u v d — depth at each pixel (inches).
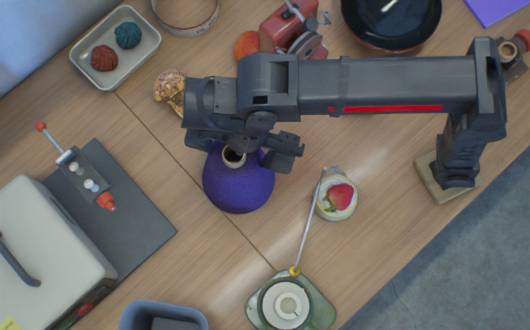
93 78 43.61
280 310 32.73
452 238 74.83
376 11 44.07
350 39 44.36
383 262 40.81
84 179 34.73
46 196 38.44
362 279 40.58
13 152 42.82
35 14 39.38
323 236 41.24
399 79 24.87
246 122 27.10
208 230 41.44
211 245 41.21
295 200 41.81
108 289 38.72
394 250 40.98
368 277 40.61
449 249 74.54
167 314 36.37
